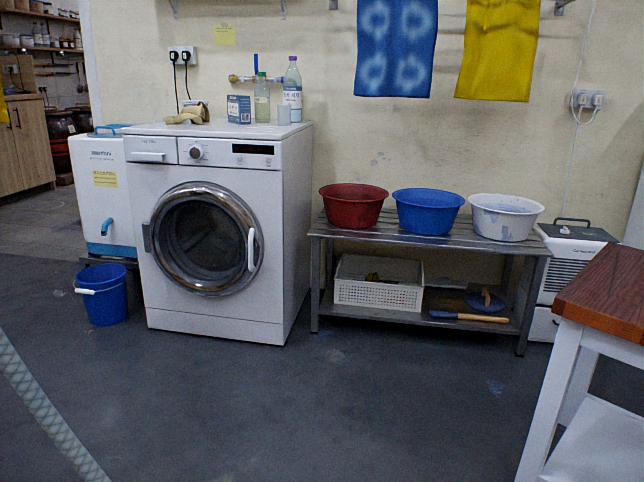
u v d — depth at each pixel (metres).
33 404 0.451
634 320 0.792
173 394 1.457
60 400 1.401
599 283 0.943
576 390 1.303
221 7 1.842
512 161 1.863
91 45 1.990
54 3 4.380
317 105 1.922
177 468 1.175
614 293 0.898
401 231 1.720
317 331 1.829
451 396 1.487
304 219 1.926
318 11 1.784
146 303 1.764
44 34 4.155
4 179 3.370
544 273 1.683
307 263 2.093
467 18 1.457
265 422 1.353
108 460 1.187
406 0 1.312
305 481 1.152
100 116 2.110
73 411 1.358
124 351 1.674
